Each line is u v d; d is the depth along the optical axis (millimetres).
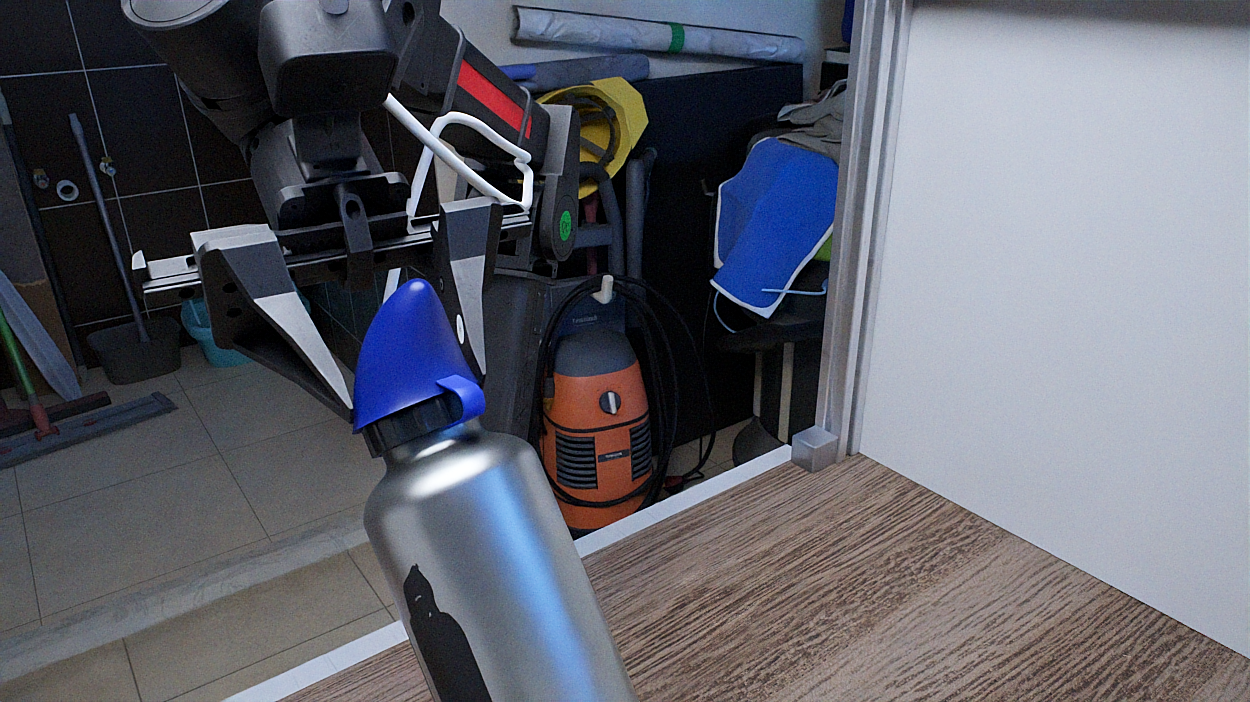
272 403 2779
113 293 2975
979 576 855
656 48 2135
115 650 1819
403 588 327
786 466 1034
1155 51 690
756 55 2320
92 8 2674
